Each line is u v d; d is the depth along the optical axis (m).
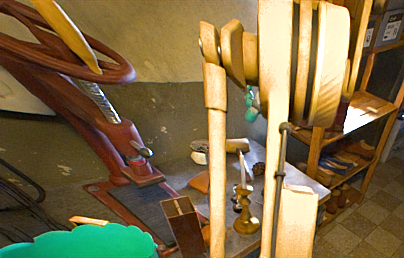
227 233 0.823
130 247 0.687
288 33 0.233
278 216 0.286
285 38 0.233
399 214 2.332
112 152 0.783
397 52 1.947
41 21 0.560
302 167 1.607
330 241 1.961
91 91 0.560
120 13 0.776
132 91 0.839
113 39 0.781
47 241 0.596
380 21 1.018
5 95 0.723
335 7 0.248
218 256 0.259
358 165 1.823
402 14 1.129
